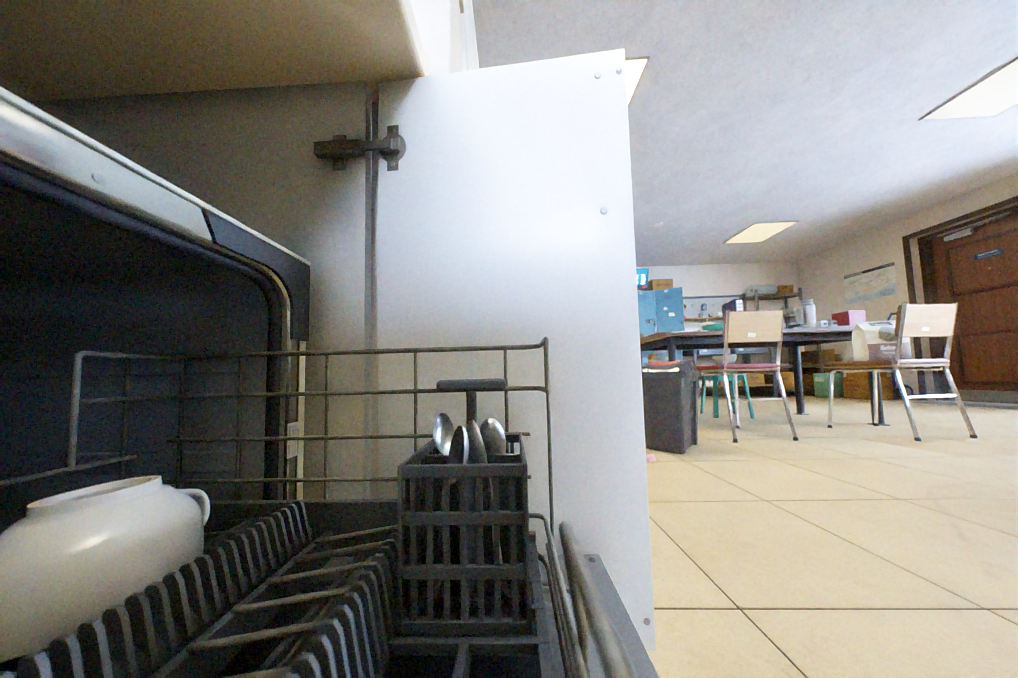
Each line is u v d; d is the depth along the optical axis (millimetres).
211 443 302
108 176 169
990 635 477
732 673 428
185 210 209
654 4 1544
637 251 4685
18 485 306
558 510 336
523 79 372
